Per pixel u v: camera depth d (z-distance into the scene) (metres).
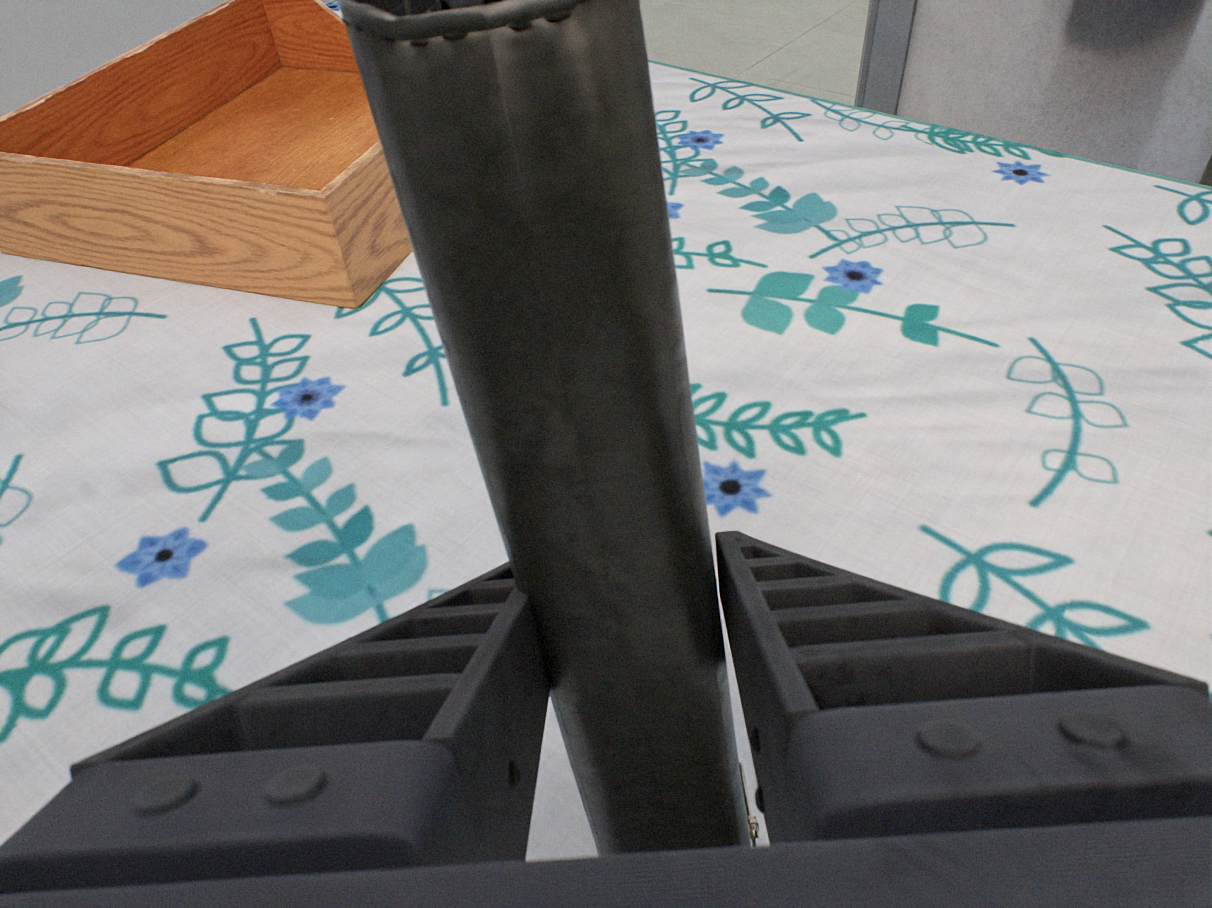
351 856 0.061
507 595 0.124
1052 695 0.069
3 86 1.366
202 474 0.392
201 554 0.357
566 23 0.076
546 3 0.075
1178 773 0.058
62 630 0.333
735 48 2.985
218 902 0.051
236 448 0.404
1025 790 0.058
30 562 0.359
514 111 0.080
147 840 0.062
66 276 0.524
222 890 0.052
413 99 0.080
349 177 0.451
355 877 0.052
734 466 0.379
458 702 0.080
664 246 0.091
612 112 0.081
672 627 0.119
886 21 1.334
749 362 0.432
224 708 0.085
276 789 0.066
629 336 0.093
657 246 0.090
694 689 0.126
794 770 0.069
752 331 0.450
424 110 0.080
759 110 0.651
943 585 0.328
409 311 0.479
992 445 0.381
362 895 0.050
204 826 0.063
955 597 0.324
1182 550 0.335
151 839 0.063
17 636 0.332
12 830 0.277
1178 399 0.397
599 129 0.082
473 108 0.080
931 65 1.343
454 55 0.078
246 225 0.464
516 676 0.103
